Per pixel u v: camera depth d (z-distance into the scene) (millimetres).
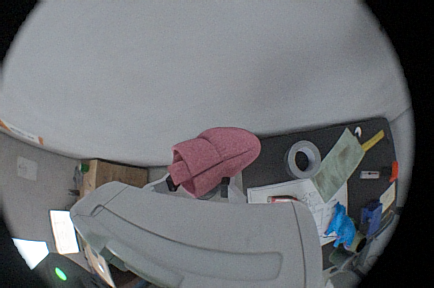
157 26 91
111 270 668
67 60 84
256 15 77
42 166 560
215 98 226
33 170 430
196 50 127
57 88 119
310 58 111
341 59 84
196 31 102
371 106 145
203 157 112
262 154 400
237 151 125
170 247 51
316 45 87
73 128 290
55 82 105
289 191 327
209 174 111
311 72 135
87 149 578
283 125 348
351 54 63
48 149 608
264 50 120
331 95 174
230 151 125
